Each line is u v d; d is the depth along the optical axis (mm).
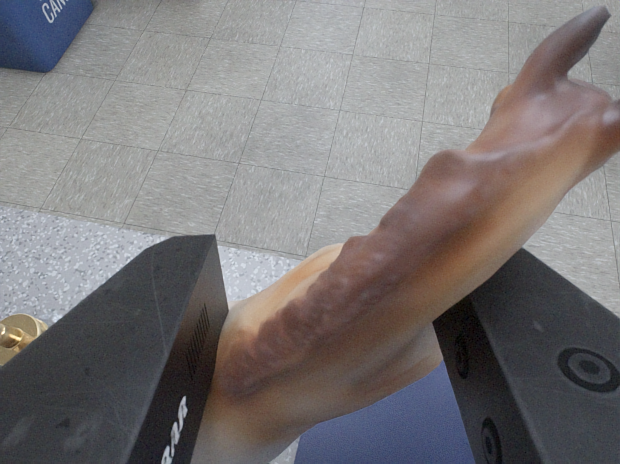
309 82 1681
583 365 65
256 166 1498
